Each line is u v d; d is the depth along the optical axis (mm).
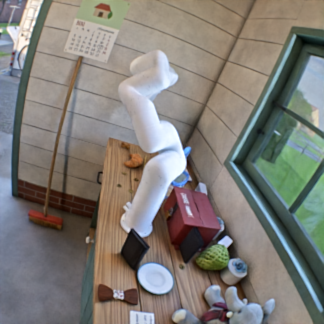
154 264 708
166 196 1066
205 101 1543
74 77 1273
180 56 1355
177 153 785
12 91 3406
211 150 1322
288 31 846
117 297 545
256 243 784
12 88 3513
